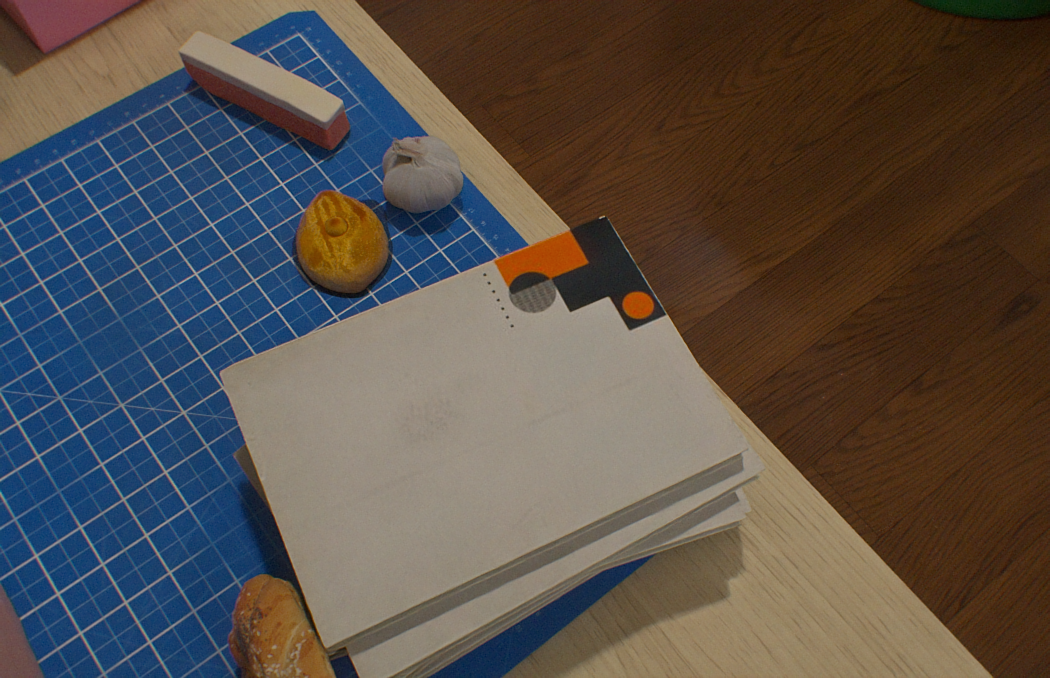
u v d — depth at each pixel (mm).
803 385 1410
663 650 520
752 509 554
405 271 615
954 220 1539
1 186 638
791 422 1384
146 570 530
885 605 532
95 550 535
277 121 658
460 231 629
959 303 1474
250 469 509
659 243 1511
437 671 510
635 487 461
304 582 439
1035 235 1530
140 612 521
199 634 516
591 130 1604
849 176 1573
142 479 553
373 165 651
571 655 518
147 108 668
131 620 519
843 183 1567
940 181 1572
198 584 528
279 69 642
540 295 506
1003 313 1468
